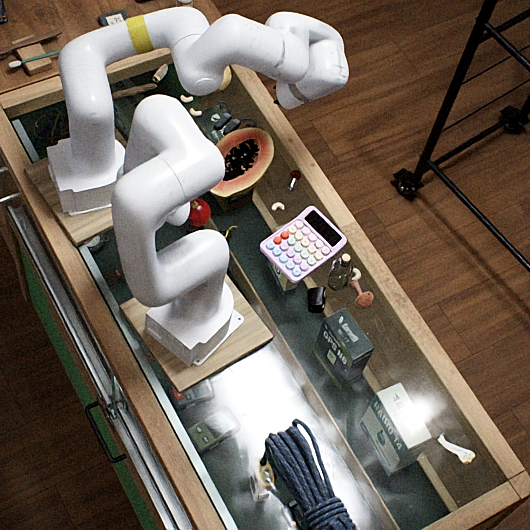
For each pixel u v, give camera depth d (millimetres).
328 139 3211
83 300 1802
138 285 1481
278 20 1718
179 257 1527
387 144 3228
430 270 3003
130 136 1467
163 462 1669
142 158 1474
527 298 2991
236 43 1624
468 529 1671
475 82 3407
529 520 2642
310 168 2009
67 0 2162
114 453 2355
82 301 1801
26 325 2762
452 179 3186
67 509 2519
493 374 2849
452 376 1809
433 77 3397
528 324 2946
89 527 2503
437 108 3329
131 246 1408
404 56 3431
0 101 2006
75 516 2512
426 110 3319
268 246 1887
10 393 2657
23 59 2041
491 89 3399
